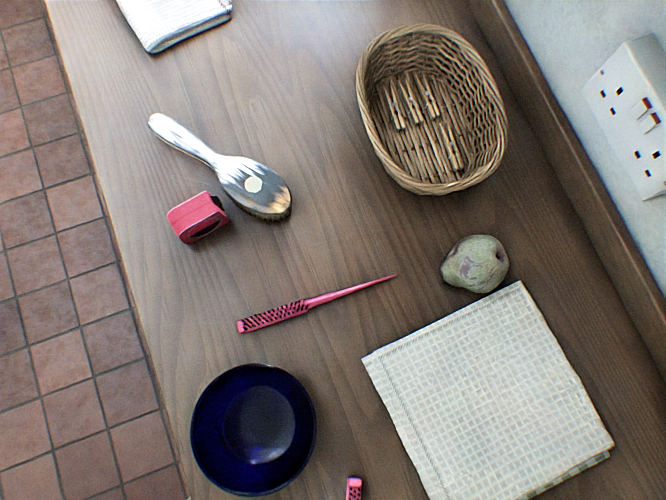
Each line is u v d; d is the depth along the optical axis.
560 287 0.691
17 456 1.488
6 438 1.499
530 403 0.635
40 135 1.732
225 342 0.666
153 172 0.722
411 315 0.679
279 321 0.674
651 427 0.649
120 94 0.751
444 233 0.707
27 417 1.514
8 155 1.715
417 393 0.635
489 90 0.677
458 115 0.745
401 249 0.700
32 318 1.584
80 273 1.620
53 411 1.519
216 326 0.671
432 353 0.646
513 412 0.632
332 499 0.623
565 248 0.704
